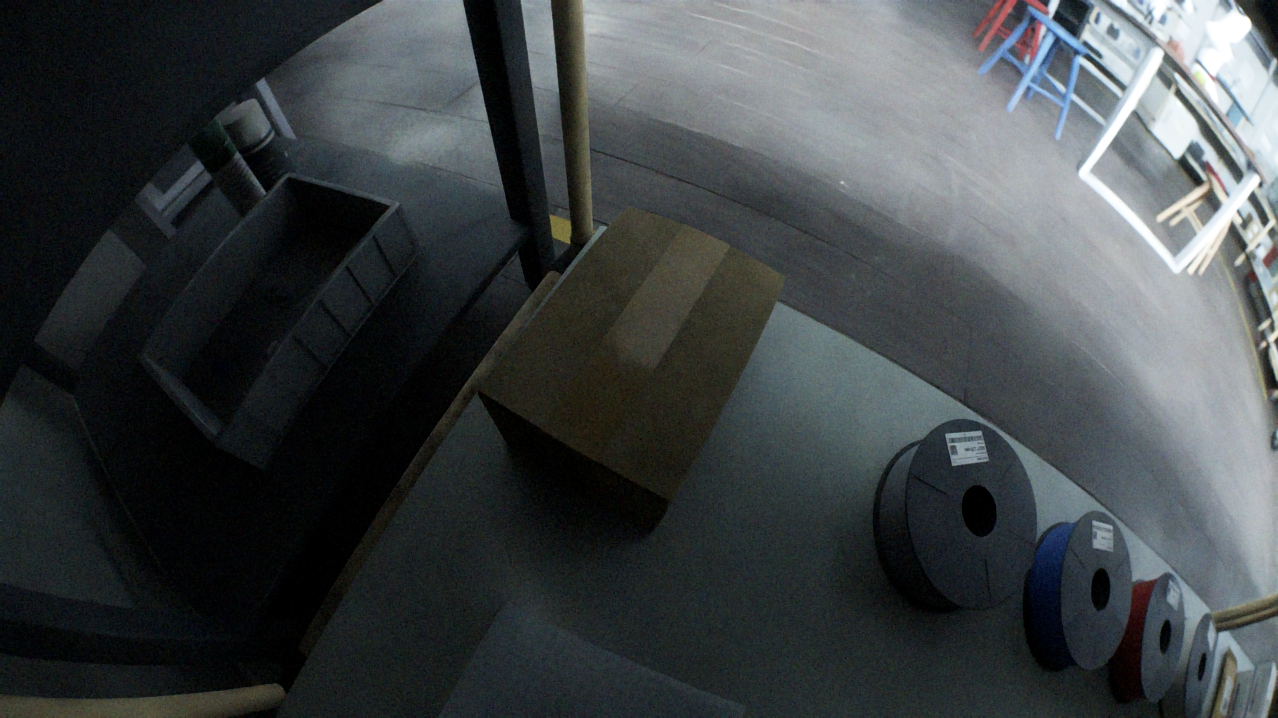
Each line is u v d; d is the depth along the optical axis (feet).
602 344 1.208
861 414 1.549
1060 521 1.300
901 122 3.158
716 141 2.937
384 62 3.797
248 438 1.432
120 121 0.458
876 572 1.325
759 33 3.798
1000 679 1.096
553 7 1.020
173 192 2.478
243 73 0.642
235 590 1.371
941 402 1.550
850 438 1.516
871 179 2.796
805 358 1.647
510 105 1.394
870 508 1.413
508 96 1.359
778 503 1.443
